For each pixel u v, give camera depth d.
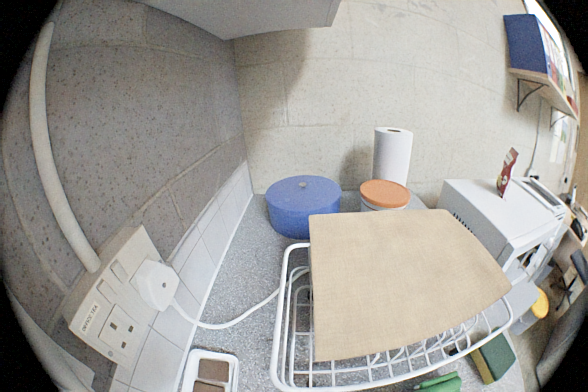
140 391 0.081
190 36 0.254
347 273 0.232
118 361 0.070
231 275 0.370
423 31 0.410
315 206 0.429
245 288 0.341
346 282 0.224
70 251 0.079
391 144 0.447
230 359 0.204
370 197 0.406
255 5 0.231
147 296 0.135
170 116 0.252
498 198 0.391
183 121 0.291
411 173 0.679
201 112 0.350
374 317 0.181
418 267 0.219
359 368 0.180
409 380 0.154
